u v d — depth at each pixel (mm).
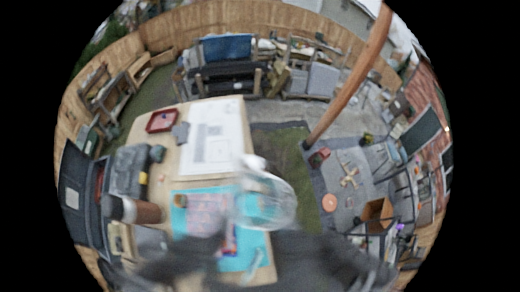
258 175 84
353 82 606
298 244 51
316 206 1236
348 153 1592
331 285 738
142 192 366
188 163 474
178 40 2480
